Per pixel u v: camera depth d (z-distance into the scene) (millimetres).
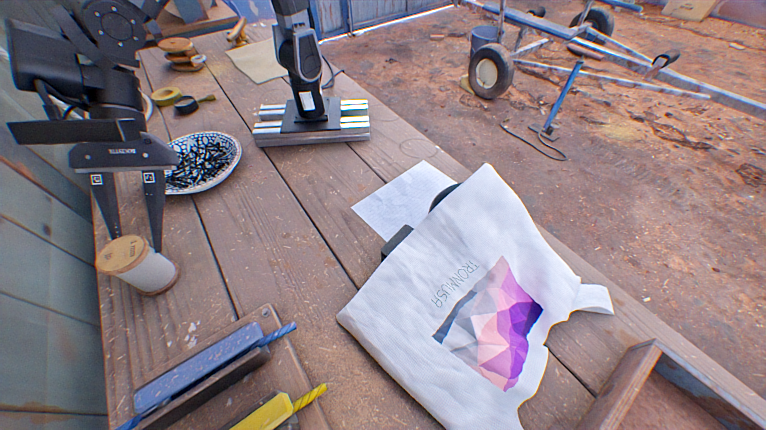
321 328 415
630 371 341
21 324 360
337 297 443
